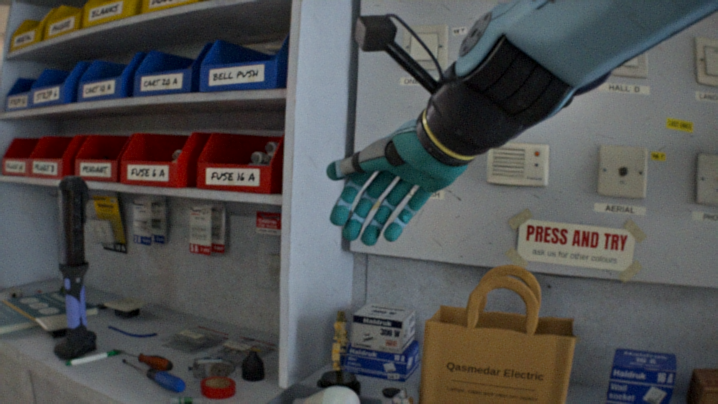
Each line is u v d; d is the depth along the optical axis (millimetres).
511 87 375
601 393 905
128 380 887
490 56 363
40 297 1260
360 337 994
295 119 879
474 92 408
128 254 1405
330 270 1036
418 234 995
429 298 1068
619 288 916
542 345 726
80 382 845
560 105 379
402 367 973
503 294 1007
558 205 889
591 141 858
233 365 962
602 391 914
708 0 222
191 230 1201
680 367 868
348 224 578
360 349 1001
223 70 930
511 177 883
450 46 945
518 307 997
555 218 892
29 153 1380
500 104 397
